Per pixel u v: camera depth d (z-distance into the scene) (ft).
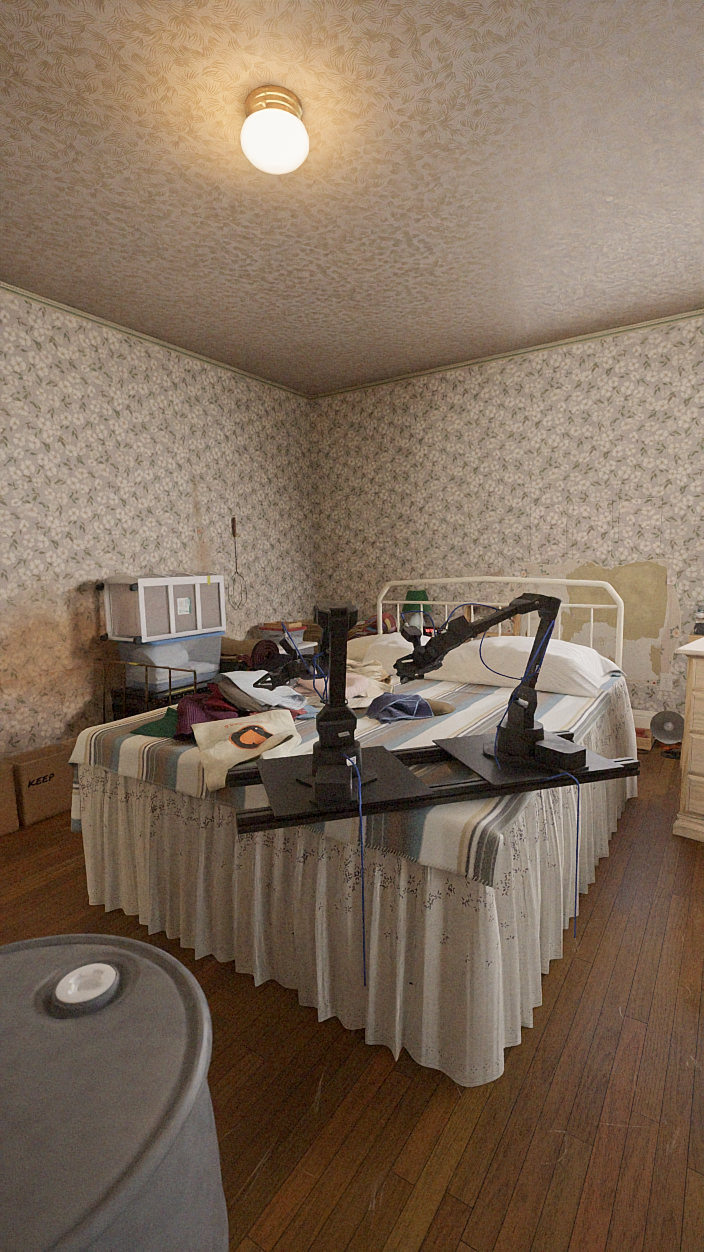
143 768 6.440
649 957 5.926
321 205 7.974
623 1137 4.099
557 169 7.343
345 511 16.807
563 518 13.518
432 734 6.536
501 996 4.529
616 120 6.539
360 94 6.094
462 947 4.435
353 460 16.458
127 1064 1.992
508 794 4.786
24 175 7.231
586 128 6.651
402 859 4.693
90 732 7.037
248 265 9.533
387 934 4.851
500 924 4.726
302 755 5.428
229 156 6.976
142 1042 2.083
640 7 5.196
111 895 6.909
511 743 5.197
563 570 13.659
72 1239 1.471
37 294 10.362
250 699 7.134
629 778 9.799
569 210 8.218
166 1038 2.099
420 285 10.362
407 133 6.666
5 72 5.726
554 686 8.435
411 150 6.944
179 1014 2.210
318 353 13.620
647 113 6.446
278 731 6.583
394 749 6.046
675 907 6.756
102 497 11.616
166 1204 1.763
